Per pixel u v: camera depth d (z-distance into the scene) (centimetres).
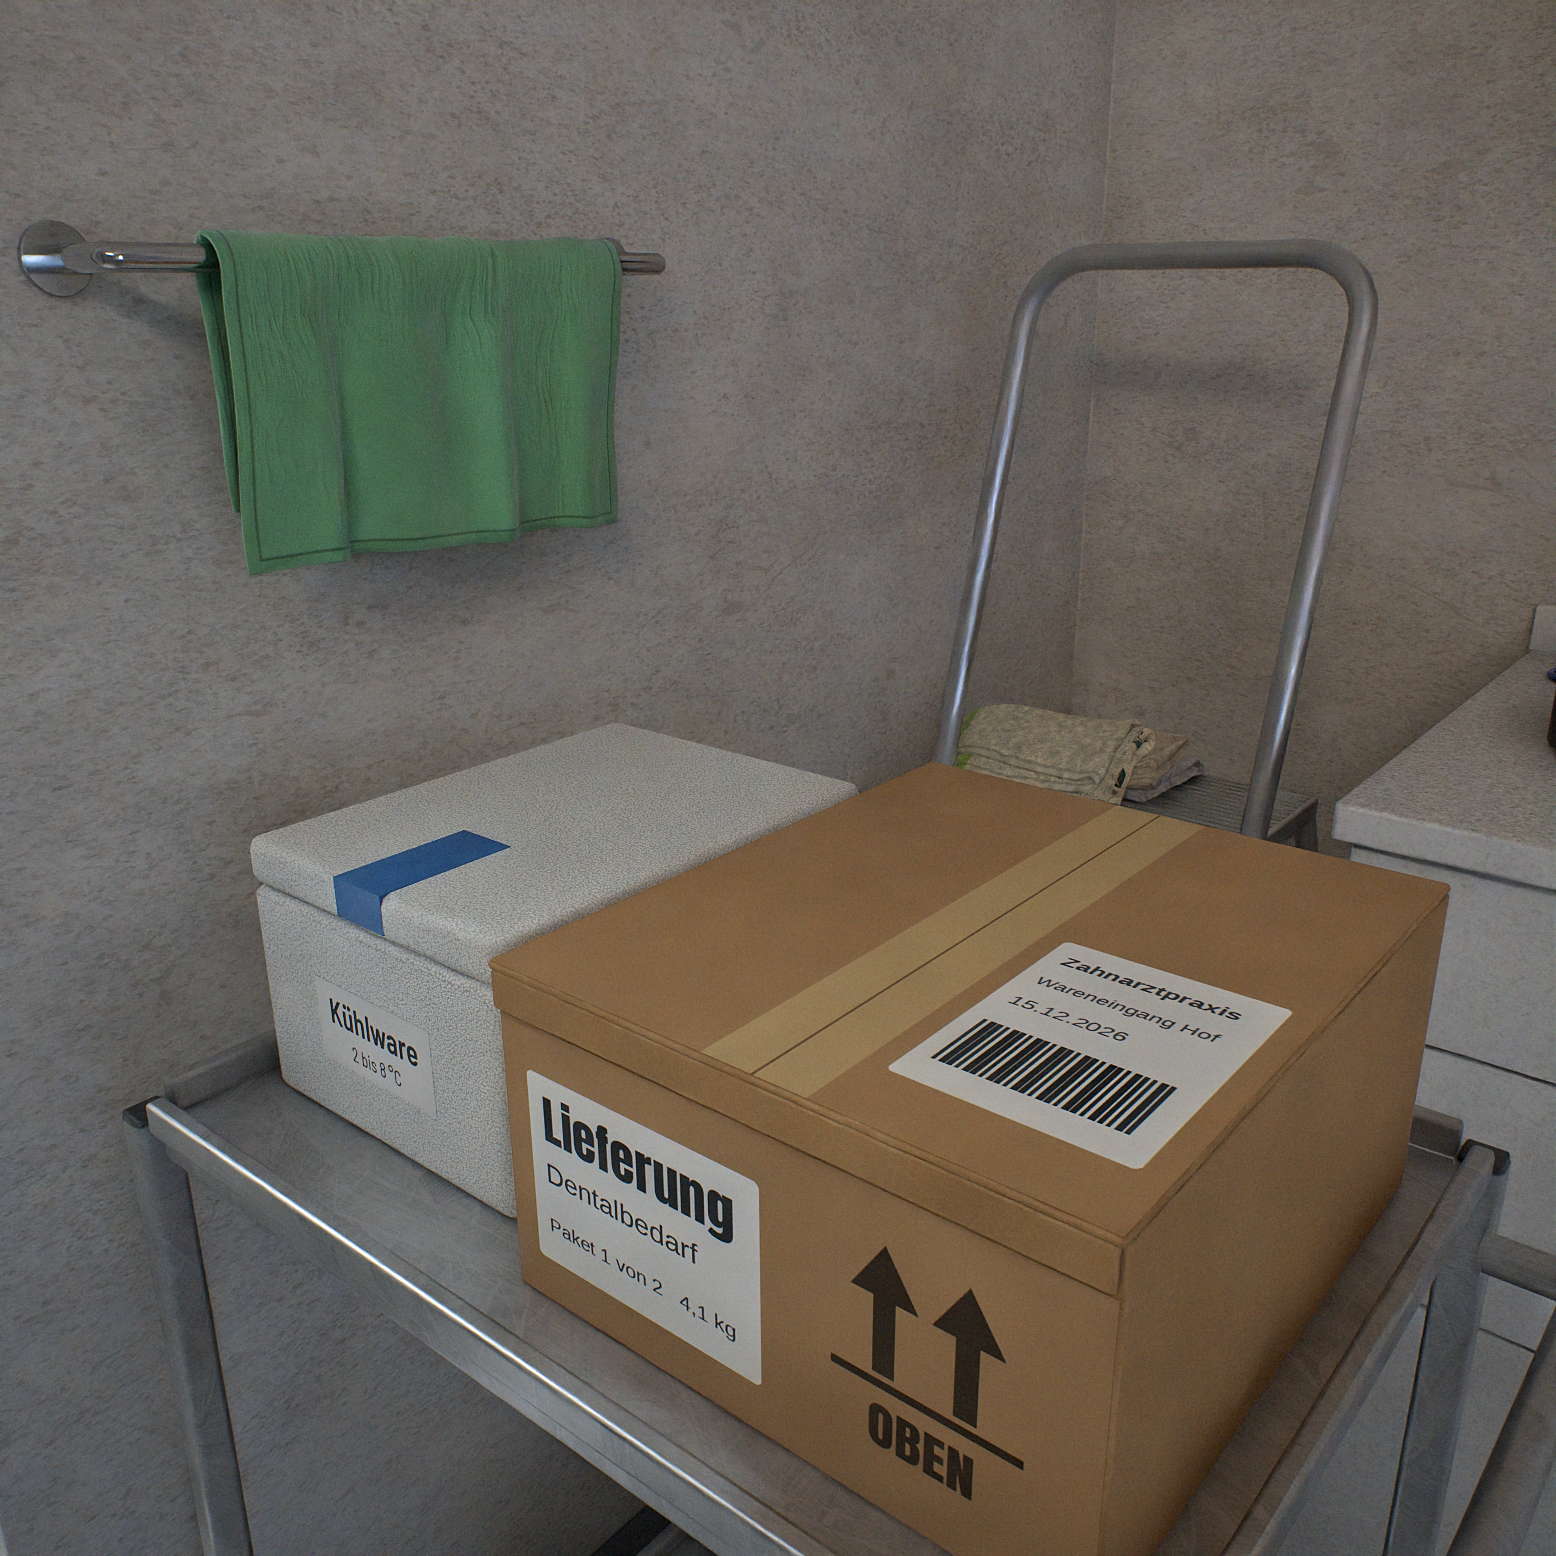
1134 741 140.9
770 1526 50.6
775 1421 56.5
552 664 112.2
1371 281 117.7
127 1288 94.2
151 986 91.0
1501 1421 110.4
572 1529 137.9
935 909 64.9
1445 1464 79.4
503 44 96.8
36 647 81.0
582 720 116.1
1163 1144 47.1
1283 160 150.7
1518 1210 105.1
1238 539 164.6
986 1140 47.3
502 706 109.1
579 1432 56.7
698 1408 58.6
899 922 63.6
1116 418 170.4
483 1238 69.2
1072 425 169.5
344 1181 73.7
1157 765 139.1
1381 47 142.0
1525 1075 102.7
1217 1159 47.7
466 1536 125.9
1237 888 67.0
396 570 98.9
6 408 77.1
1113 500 173.4
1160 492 169.2
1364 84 143.8
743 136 116.5
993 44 140.9
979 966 59.5
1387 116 143.3
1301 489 158.5
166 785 88.9
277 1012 80.6
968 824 75.2
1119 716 180.6
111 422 81.6
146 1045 91.6
